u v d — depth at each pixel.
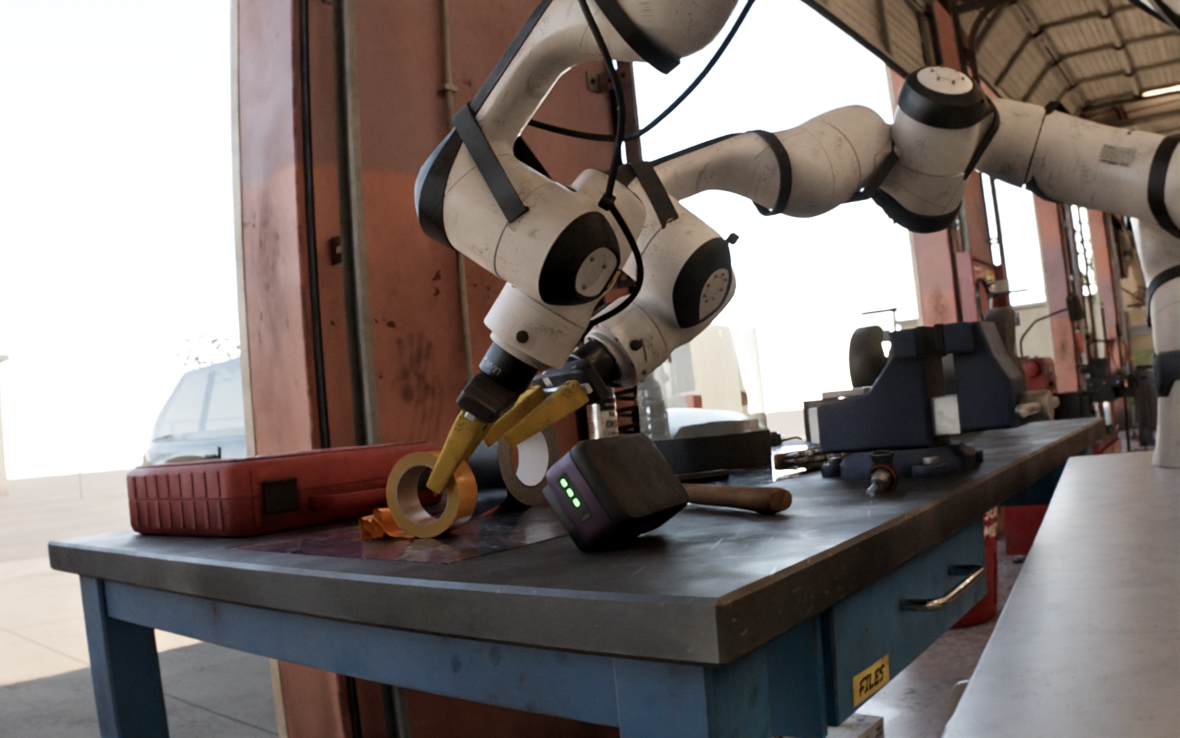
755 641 0.513
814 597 0.579
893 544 0.700
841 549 0.620
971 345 0.998
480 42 2.401
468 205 0.757
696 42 0.696
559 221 0.737
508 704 0.640
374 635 0.733
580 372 0.919
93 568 1.019
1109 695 0.328
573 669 0.602
